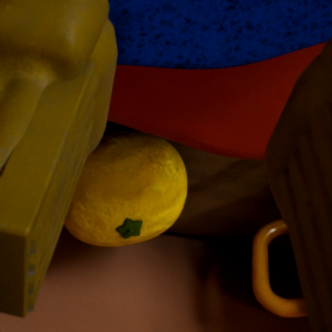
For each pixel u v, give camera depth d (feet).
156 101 0.705
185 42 0.518
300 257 0.315
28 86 0.272
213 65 0.538
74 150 0.286
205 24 0.503
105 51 0.294
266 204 1.293
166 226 1.097
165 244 1.386
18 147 0.252
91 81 0.291
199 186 1.251
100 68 0.297
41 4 0.272
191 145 0.771
